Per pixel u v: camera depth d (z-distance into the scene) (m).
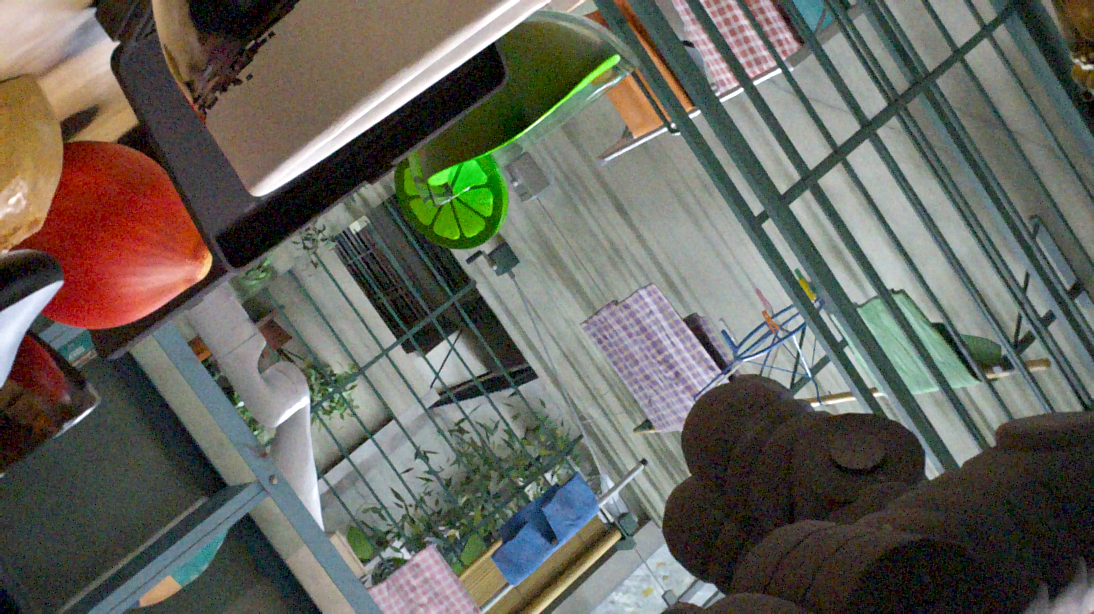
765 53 3.857
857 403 4.930
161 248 0.565
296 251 6.077
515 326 6.493
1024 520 0.105
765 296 4.963
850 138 3.208
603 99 4.993
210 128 0.283
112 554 2.314
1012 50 3.598
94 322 0.574
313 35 0.247
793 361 5.064
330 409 7.629
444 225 0.688
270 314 7.426
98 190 0.556
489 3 0.239
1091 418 0.111
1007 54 3.616
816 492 0.134
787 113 4.342
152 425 2.368
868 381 4.813
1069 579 0.105
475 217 0.678
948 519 0.105
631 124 4.472
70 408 0.560
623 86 4.406
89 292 0.559
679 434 5.962
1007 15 3.320
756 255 4.866
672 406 5.143
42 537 2.276
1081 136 3.427
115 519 2.324
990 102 3.267
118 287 0.561
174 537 2.216
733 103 4.499
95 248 0.553
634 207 5.238
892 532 0.103
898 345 4.013
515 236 6.013
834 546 0.104
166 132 0.448
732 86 4.036
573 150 5.316
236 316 2.795
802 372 5.062
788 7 3.087
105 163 0.563
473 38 0.355
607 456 6.569
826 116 4.226
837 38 4.013
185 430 2.353
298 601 2.406
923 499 0.109
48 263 0.237
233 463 2.412
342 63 0.247
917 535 0.101
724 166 4.714
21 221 0.441
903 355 4.022
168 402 2.339
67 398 0.561
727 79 4.032
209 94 0.270
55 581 2.274
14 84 0.432
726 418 0.145
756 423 0.143
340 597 2.454
